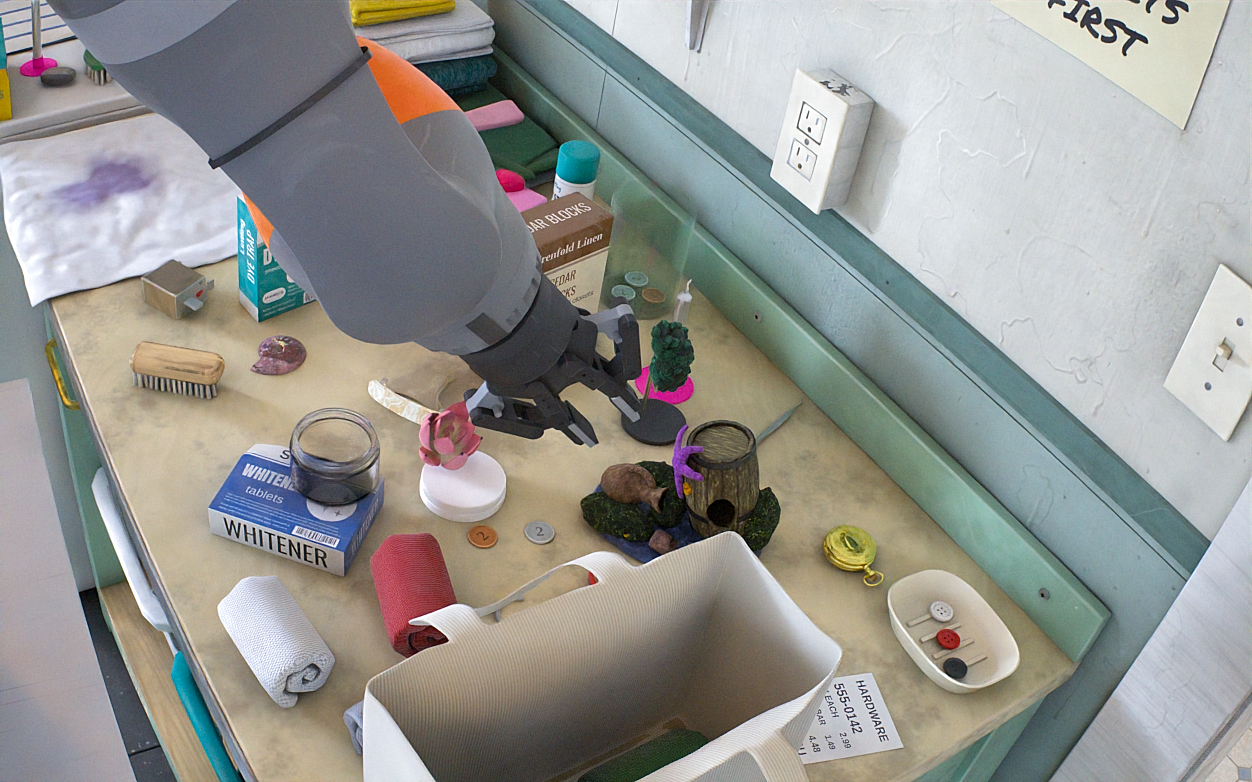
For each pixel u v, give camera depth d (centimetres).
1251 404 81.7
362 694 87.6
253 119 54.3
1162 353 87.8
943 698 95.7
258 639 83.9
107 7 48.6
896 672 97.2
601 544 103.2
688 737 83.0
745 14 117.6
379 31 138.3
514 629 71.9
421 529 101.2
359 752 82.7
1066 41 87.3
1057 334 96.3
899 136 105.4
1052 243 94.4
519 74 153.1
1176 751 91.7
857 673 96.6
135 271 120.0
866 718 93.1
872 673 96.8
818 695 74.4
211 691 85.1
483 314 72.0
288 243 59.1
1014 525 103.9
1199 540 87.9
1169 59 80.0
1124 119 85.2
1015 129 94.4
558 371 84.2
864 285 114.4
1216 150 79.0
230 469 102.4
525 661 72.0
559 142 148.8
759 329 126.1
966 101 97.9
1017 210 96.5
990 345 102.5
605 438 113.3
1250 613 83.1
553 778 84.9
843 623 100.6
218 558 94.7
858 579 104.7
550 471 108.9
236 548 95.9
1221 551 84.5
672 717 90.7
